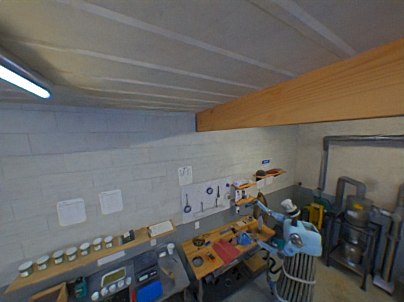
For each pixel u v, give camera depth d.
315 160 3.091
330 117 0.668
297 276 1.749
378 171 2.313
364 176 2.458
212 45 0.492
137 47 0.492
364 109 0.570
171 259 1.845
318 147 3.019
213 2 0.333
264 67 0.649
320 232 3.139
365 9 0.364
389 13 0.378
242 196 2.532
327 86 0.667
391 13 0.379
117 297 1.422
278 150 3.059
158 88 0.917
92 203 1.518
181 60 0.585
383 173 2.269
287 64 0.645
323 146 2.784
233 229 2.347
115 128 1.537
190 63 0.611
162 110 1.699
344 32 0.446
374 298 2.081
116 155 1.573
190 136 1.989
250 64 0.617
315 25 0.408
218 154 2.272
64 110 1.321
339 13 0.374
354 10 0.366
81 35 0.427
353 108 0.598
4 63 0.499
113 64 0.601
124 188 1.654
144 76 0.729
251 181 2.525
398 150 2.120
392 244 2.092
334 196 2.856
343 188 2.656
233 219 2.630
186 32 0.427
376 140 2.102
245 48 0.515
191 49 0.512
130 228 1.743
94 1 0.322
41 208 1.326
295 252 1.555
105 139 1.505
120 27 0.389
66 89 0.888
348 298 2.090
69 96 1.007
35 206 1.304
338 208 2.749
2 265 1.247
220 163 2.315
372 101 0.550
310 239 1.586
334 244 2.933
